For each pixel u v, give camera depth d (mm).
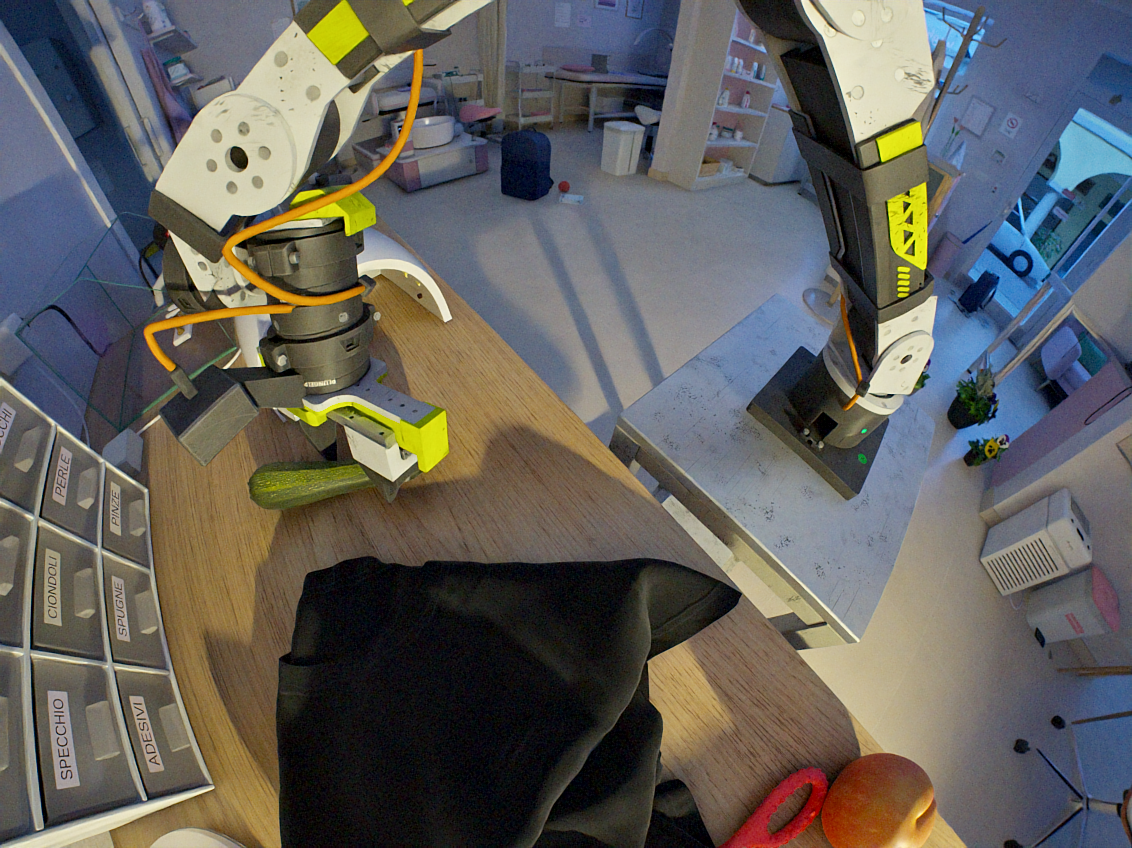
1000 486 1046
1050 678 608
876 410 263
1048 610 685
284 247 135
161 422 306
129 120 626
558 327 1512
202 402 136
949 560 981
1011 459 1098
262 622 217
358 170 2701
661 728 182
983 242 1976
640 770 158
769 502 297
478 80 2579
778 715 200
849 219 165
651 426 335
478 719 185
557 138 3225
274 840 124
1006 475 1078
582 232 1990
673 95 2036
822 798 150
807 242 2272
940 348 1751
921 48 60
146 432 297
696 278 1796
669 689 216
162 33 626
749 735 194
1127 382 462
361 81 115
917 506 1115
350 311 188
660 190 2489
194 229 107
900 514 291
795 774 165
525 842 118
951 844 102
